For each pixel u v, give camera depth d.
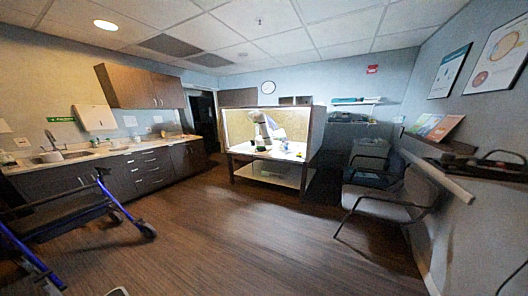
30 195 1.212
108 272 1.069
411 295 0.916
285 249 1.229
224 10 1.161
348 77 2.288
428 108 1.387
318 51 2.006
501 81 0.739
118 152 1.628
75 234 1.408
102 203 1.210
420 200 1.037
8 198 1.428
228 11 1.173
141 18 1.247
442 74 1.248
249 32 1.490
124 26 1.361
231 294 0.932
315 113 1.412
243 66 2.623
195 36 1.557
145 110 2.286
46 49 1.475
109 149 1.641
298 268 1.080
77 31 1.434
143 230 1.321
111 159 1.607
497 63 0.779
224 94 3.335
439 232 0.959
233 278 1.021
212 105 5.090
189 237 1.359
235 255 1.183
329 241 1.299
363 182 1.647
